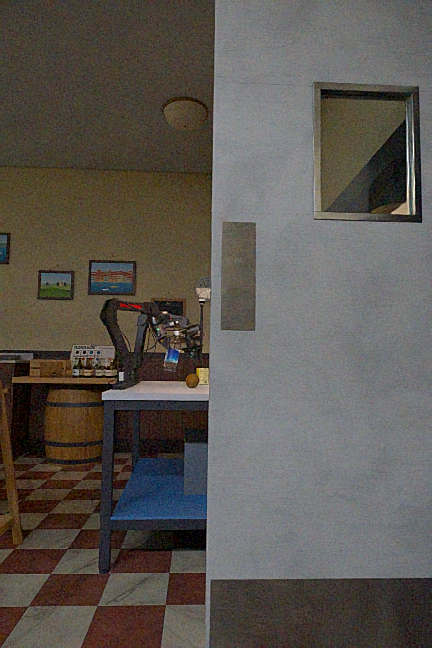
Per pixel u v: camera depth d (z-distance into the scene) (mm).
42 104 3461
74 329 4464
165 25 2629
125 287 4512
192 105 3363
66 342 4449
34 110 3546
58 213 4556
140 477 2563
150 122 3698
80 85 3215
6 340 4423
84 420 3793
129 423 4412
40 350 4430
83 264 4524
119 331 2270
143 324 2708
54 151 4238
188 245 4593
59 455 3770
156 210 4608
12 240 4510
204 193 4648
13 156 4355
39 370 3995
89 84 3201
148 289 4534
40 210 4550
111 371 3745
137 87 3228
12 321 4441
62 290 4479
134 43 2782
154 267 4557
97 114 3590
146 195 4616
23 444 4233
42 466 3772
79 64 2987
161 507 2041
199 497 2201
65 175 4593
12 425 3967
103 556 1892
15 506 2169
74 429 3759
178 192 4635
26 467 3729
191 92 3278
